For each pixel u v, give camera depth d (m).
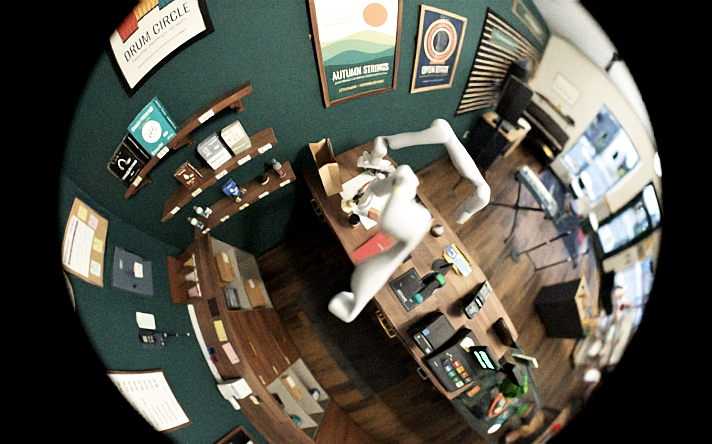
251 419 0.381
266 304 1.491
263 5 0.271
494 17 0.525
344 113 1.010
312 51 0.579
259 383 0.585
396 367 1.270
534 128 2.379
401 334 0.735
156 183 0.526
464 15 0.545
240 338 0.777
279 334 1.248
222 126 0.632
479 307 0.672
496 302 0.750
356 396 1.103
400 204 0.366
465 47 0.836
